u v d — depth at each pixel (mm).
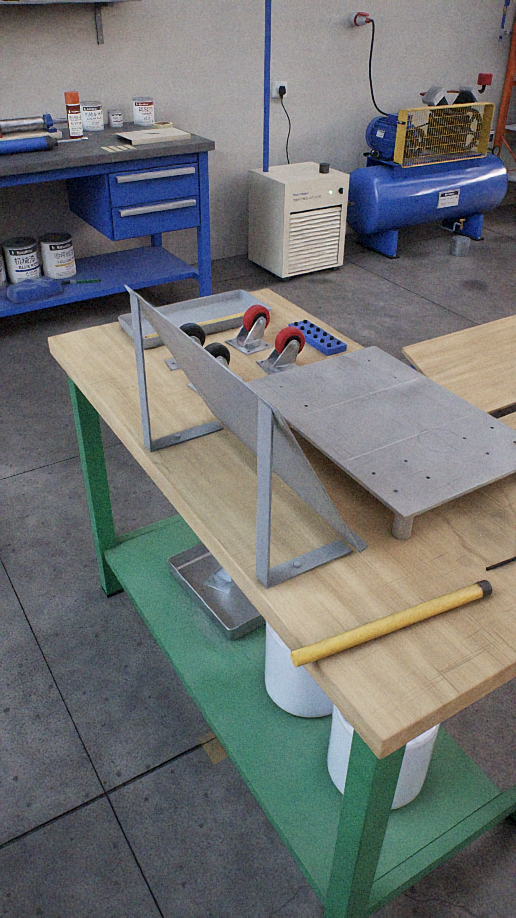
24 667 1824
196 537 1980
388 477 1088
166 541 1965
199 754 1624
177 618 1732
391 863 1251
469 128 4295
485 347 2604
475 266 4343
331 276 4172
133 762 1606
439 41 4456
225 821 1494
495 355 2586
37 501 2395
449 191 4382
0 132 3221
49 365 3216
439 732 1473
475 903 1356
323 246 4117
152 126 3505
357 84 4306
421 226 5019
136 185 3190
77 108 3198
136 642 1897
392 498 1045
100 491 1824
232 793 1546
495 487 1156
